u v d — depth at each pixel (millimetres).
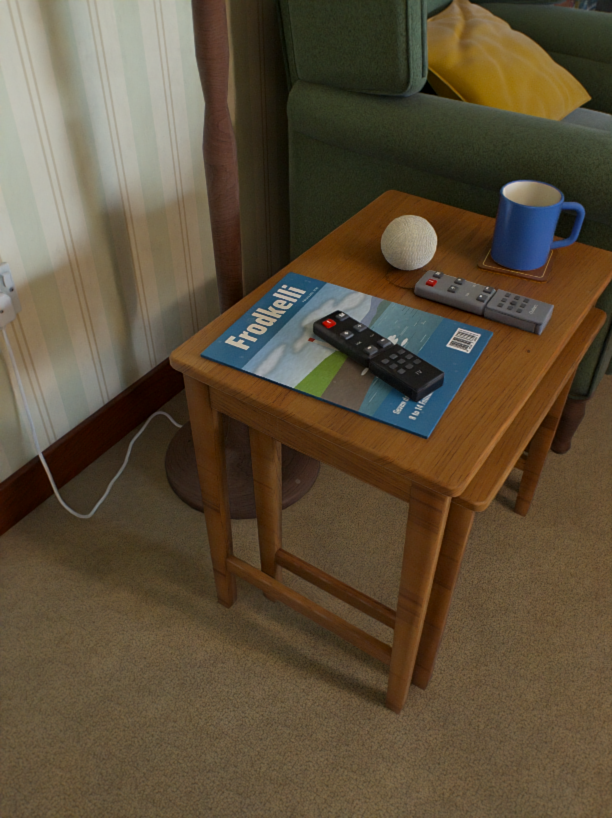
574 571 1249
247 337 895
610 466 1431
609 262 1033
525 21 1616
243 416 876
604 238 1117
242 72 1394
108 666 1121
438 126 1161
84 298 1275
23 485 1300
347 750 1027
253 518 1335
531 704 1076
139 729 1049
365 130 1226
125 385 1456
